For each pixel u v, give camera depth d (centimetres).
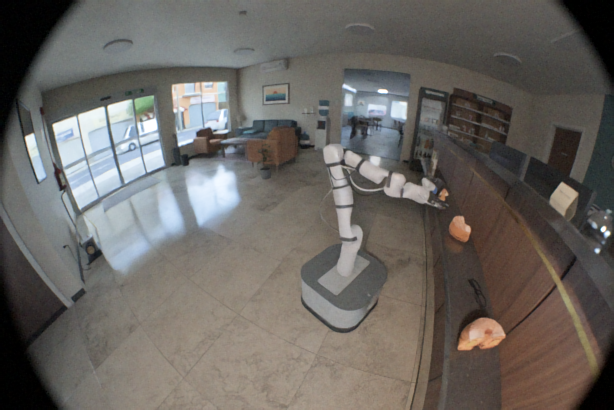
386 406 64.5
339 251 131.4
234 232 193.3
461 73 283.9
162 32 135.5
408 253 172.1
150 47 162.3
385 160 458.7
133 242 162.3
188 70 355.5
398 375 79.9
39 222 44.3
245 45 292.2
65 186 129.9
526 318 24.9
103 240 155.1
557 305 16.4
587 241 10.9
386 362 88.2
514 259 38.7
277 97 506.2
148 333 84.8
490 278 49.9
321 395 72.9
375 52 339.7
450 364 31.0
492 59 170.7
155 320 95.3
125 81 216.7
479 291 49.0
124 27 78.3
